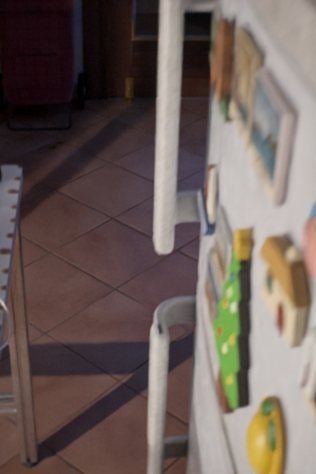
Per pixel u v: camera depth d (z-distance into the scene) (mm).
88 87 3895
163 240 837
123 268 2789
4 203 1532
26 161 3402
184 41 3804
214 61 658
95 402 2259
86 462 2080
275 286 503
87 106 3868
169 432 2174
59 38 3427
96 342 2469
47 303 2619
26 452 2037
